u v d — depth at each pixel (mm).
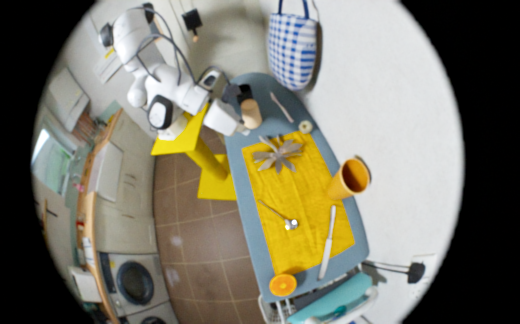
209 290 934
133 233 931
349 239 293
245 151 486
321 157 424
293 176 416
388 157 185
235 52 654
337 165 401
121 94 963
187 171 1556
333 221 325
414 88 66
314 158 427
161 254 1150
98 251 455
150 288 719
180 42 493
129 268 637
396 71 91
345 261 266
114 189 862
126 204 976
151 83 244
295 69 315
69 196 438
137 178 1255
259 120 513
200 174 1505
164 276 1022
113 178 880
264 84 645
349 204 339
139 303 466
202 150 915
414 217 101
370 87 178
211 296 900
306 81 349
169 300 867
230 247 1118
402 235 129
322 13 168
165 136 714
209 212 1298
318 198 371
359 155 293
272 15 234
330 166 405
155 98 264
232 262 1051
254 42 612
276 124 515
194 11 360
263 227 368
